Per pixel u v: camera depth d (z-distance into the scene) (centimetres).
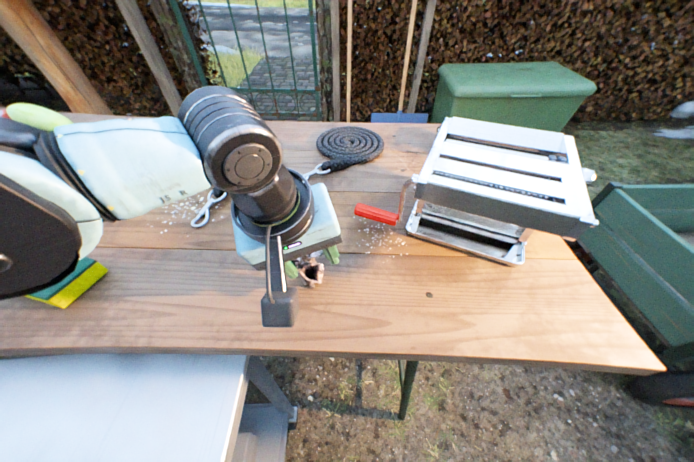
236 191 16.2
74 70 182.9
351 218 52.4
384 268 44.2
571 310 39.2
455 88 165.0
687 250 77.2
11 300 40.4
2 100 271.1
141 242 48.0
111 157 12.1
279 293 19.5
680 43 215.6
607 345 36.0
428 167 35.0
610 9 206.4
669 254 80.8
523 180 33.0
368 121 256.1
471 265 44.6
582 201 30.2
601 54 216.3
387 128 79.2
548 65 183.1
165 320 37.9
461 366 105.3
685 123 242.6
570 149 38.0
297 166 65.1
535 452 88.5
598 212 101.1
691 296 76.5
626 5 193.7
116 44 221.6
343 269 44.0
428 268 44.2
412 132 77.5
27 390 41.4
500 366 105.5
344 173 63.1
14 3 158.9
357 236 49.1
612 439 91.7
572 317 38.5
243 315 38.4
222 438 36.8
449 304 39.7
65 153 11.4
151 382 41.5
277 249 20.5
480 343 35.8
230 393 40.3
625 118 243.6
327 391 99.1
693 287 76.1
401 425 92.3
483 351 35.1
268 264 18.6
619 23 200.7
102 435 37.4
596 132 238.2
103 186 12.0
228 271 43.7
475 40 221.7
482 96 163.8
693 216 105.3
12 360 44.3
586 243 105.4
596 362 34.5
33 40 167.7
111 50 224.2
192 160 13.5
